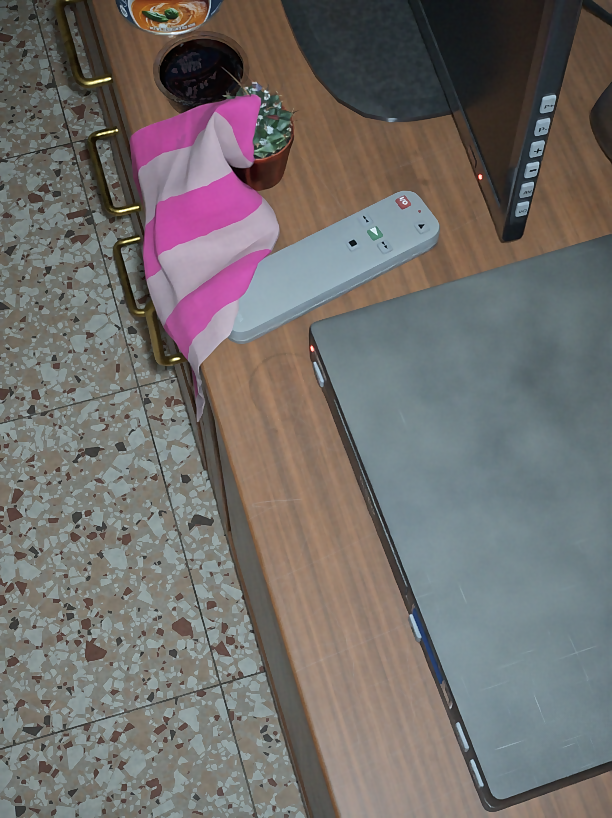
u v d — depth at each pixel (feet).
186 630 5.145
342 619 2.721
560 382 2.787
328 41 3.333
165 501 5.379
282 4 3.409
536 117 2.549
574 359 2.811
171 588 5.219
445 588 2.592
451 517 2.656
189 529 5.326
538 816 2.550
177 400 5.578
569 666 2.523
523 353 2.817
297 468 2.868
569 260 2.918
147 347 5.688
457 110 3.039
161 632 5.142
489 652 2.536
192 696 5.033
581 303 2.870
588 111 3.283
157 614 5.173
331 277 3.002
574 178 3.196
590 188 3.183
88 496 5.390
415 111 3.251
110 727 4.983
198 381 3.098
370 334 2.839
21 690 5.045
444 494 2.678
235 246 3.081
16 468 5.445
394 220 3.072
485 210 3.157
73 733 4.974
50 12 6.504
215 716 4.999
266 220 3.063
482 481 2.690
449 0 2.916
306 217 3.150
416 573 2.605
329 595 2.744
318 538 2.798
